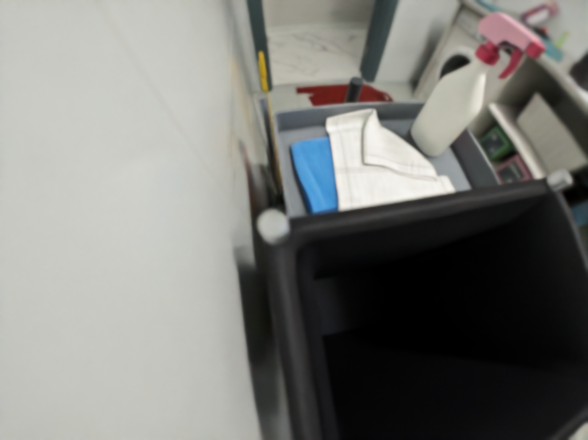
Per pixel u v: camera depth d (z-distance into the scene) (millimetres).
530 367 188
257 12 1034
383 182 321
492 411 153
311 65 1809
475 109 237
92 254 61
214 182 228
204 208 187
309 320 175
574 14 425
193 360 113
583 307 139
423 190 325
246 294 288
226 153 303
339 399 302
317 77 1725
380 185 319
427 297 520
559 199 183
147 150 106
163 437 64
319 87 1654
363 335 686
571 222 169
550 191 189
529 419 116
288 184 352
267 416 240
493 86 839
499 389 182
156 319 90
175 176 138
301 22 2034
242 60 727
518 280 242
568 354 144
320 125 393
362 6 1854
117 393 53
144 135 103
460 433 145
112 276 69
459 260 388
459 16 852
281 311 166
